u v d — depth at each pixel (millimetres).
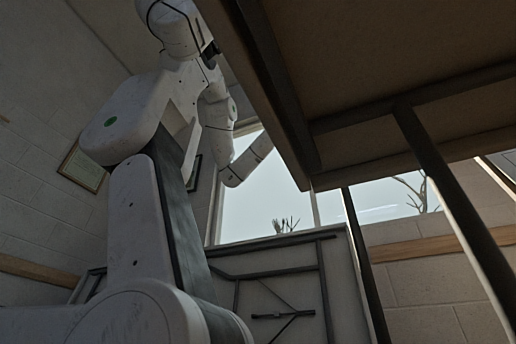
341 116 381
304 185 495
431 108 391
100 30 2449
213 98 923
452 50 319
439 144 449
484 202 1214
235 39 275
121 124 469
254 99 336
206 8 250
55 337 241
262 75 347
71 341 234
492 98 376
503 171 743
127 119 474
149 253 311
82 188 1957
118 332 225
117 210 377
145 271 296
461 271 1097
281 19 291
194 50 529
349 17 289
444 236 1185
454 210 246
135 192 389
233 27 269
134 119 465
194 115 700
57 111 1928
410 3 277
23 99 1725
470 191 1268
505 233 1094
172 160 538
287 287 1115
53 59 2004
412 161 451
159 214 350
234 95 2802
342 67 338
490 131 424
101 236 2000
